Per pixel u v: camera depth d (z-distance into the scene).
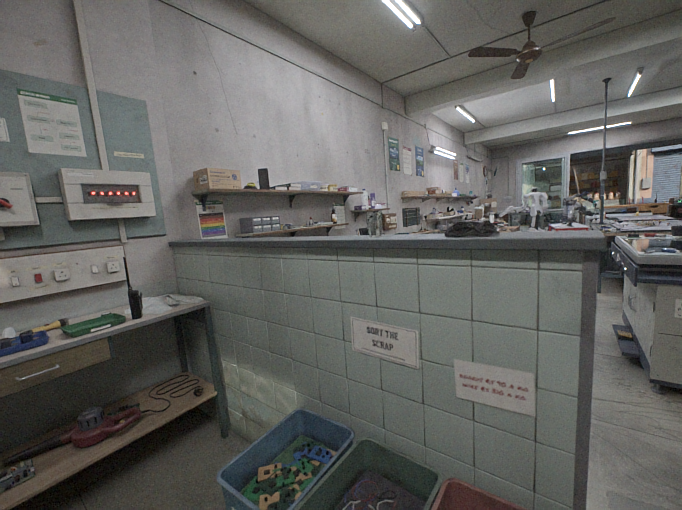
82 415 1.326
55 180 1.423
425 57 3.299
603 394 1.841
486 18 2.676
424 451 0.979
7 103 1.292
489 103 4.985
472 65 3.571
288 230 2.340
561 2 2.524
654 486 1.236
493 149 9.296
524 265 0.722
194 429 1.815
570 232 0.730
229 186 1.975
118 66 1.627
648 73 4.179
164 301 1.650
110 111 1.589
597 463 1.368
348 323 1.091
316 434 1.181
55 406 1.454
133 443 1.725
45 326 1.307
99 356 1.244
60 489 1.447
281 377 1.392
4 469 1.210
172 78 1.851
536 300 0.718
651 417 1.619
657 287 1.720
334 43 2.896
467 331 0.832
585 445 0.700
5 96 1.287
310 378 1.268
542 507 0.782
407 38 2.904
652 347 1.773
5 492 1.098
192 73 1.949
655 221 3.935
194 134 1.970
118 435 1.370
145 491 1.405
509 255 0.739
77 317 1.506
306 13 2.434
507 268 0.748
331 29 2.672
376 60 3.286
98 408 1.371
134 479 1.478
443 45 3.079
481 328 0.807
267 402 1.497
